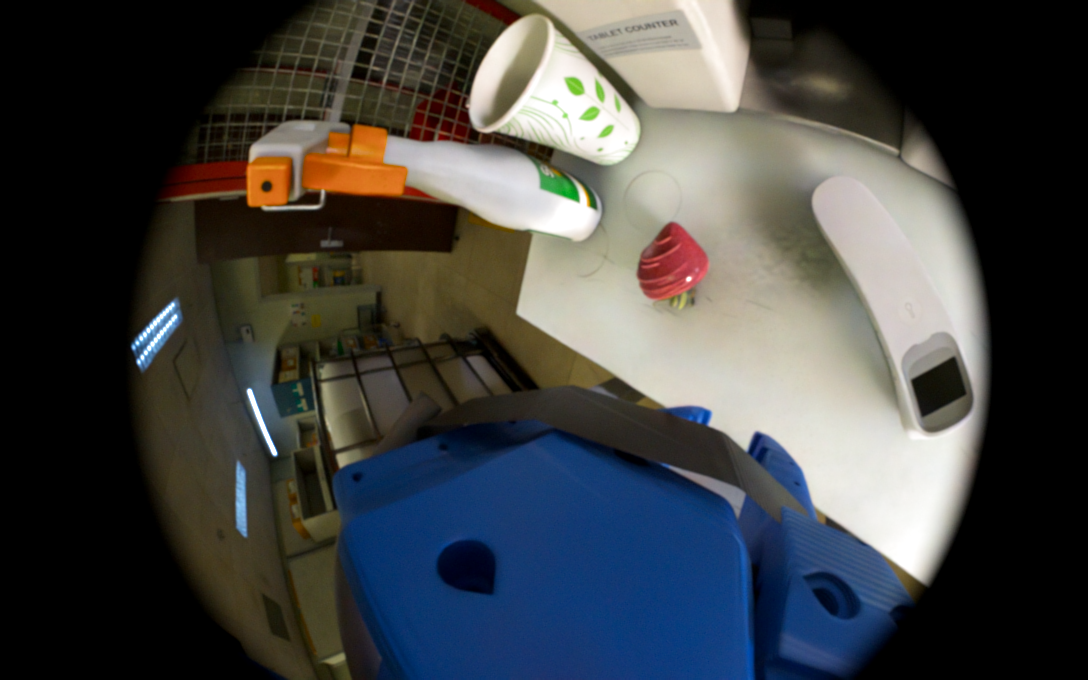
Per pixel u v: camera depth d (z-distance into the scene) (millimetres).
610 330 222
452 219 2061
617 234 202
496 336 1903
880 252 71
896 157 59
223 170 194
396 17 328
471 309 2088
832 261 106
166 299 1015
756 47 83
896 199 68
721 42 69
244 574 1314
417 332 3074
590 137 148
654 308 193
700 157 144
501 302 1802
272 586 1749
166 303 1016
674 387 192
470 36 451
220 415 2033
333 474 774
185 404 1265
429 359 1478
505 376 1689
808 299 120
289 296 3102
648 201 178
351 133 88
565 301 250
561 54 91
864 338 99
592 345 238
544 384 1637
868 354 98
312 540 1733
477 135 750
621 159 182
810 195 105
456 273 2184
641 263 159
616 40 84
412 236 1893
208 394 1799
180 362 1246
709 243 156
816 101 76
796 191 110
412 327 3190
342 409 1039
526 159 152
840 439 113
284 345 3314
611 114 137
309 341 3643
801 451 132
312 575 1467
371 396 1158
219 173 191
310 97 692
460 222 2040
